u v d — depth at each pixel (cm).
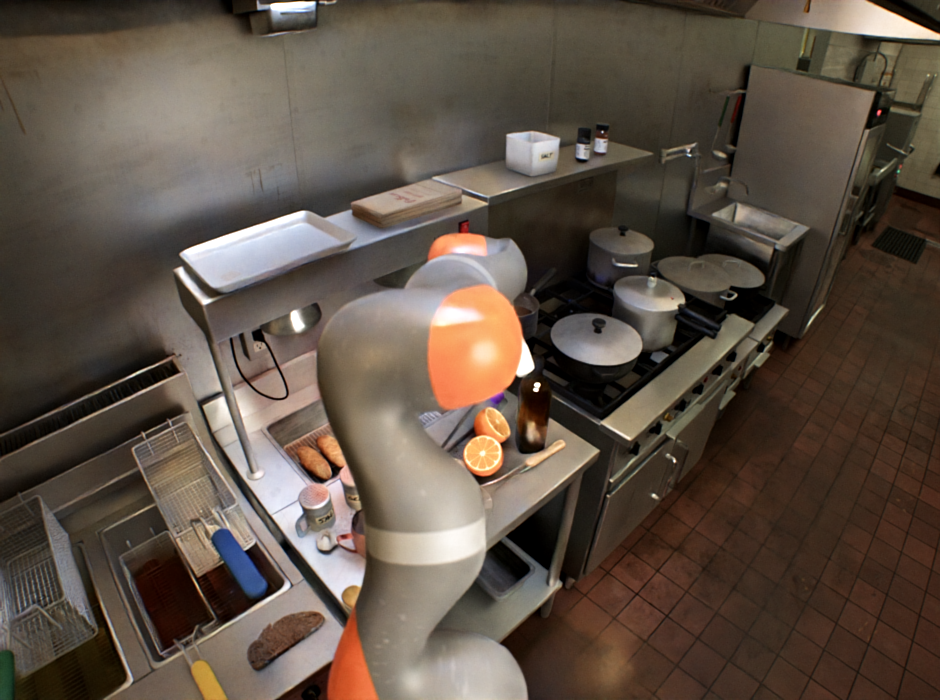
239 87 111.7
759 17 225.3
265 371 154.2
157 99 100.2
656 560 217.0
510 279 84.0
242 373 137.7
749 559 214.5
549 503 185.7
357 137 140.5
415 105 148.1
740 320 197.3
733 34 256.0
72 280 104.0
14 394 103.5
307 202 139.1
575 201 202.3
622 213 253.5
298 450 151.0
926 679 164.1
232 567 77.5
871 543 215.7
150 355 125.9
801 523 228.5
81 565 114.6
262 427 148.9
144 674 88.9
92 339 112.9
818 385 314.7
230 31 103.6
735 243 293.0
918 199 694.2
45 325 103.2
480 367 53.7
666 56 221.7
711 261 273.9
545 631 192.0
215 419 145.5
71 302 105.7
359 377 54.7
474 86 159.1
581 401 156.7
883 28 190.4
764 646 180.9
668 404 157.0
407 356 53.1
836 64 438.9
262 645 96.2
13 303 96.3
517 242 189.4
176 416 124.3
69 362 110.7
